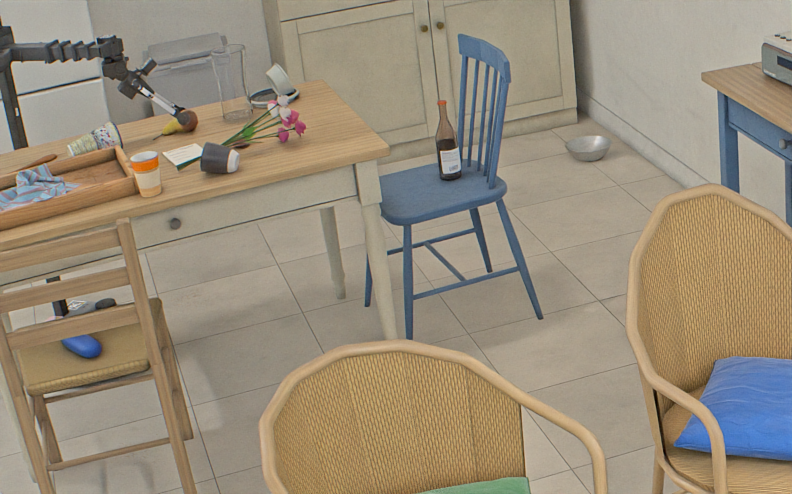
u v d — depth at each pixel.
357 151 3.934
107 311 3.393
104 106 5.035
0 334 3.284
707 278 3.383
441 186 4.482
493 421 3.010
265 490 3.813
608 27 5.922
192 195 3.722
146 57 5.488
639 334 3.180
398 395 2.974
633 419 4.094
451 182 4.509
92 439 4.062
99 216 3.612
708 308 3.412
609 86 6.079
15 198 3.692
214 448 4.006
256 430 4.089
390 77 5.778
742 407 3.153
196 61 5.389
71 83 4.964
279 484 2.586
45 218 3.617
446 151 4.470
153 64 4.021
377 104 5.801
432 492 2.903
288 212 3.943
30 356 3.572
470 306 4.748
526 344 4.504
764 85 4.208
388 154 3.967
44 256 3.241
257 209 3.890
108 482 3.857
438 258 4.654
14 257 3.208
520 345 4.499
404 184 4.511
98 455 3.557
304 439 2.820
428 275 4.969
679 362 3.396
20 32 4.769
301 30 5.507
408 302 4.391
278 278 4.993
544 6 5.964
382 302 4.195
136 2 5.549
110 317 3.402
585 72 6.301
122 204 3.675
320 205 3.983
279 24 5.476
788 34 4.239
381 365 2.934
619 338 4.521
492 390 2.980
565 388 4.257
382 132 5.862
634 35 5.691
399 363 2.954
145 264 5.150
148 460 3.955
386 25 5.675
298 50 5.536
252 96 4.377
